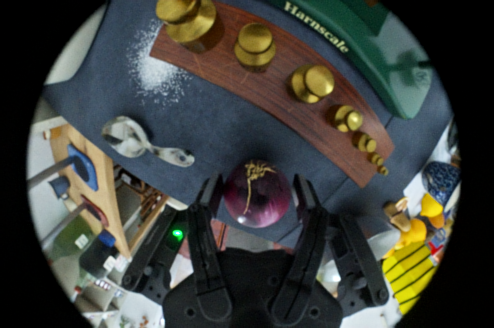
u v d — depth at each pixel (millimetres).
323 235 60
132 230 1260
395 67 61
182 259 2218
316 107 109
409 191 157
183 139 145
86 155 214
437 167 95
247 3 73
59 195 223
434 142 103
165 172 168
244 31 57
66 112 122
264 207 98
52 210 257
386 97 84
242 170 103
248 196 97
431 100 76
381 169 124
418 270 126
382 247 147
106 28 68
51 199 251
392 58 57
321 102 106
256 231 211
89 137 148
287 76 99
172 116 133
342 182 162
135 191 838
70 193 323
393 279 179
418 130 105
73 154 202
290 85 90
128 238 1155
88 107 123
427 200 139
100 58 89
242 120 132
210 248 55
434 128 93
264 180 95
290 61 92
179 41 67
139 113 131
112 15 60
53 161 243
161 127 139
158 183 179
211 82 115
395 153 129
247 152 148
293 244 228
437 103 73
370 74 78
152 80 113
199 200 94
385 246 141
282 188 105
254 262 54
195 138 144
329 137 121
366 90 101
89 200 300
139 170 171
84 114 128
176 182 175
